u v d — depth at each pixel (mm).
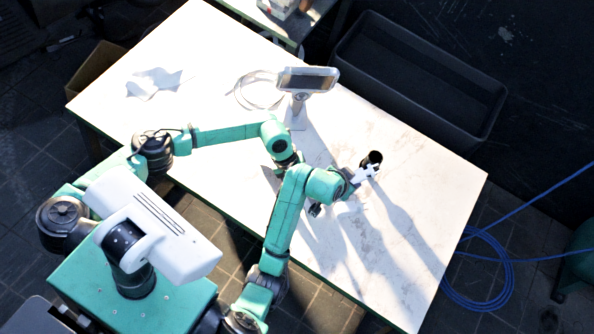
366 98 1986
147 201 748
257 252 2113
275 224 1113
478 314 2167
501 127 2245
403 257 1373
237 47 1630
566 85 1931
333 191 1036
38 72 2341
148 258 702
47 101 2276
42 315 723
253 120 1196
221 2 1733
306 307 2038
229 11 2768
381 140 1556
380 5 2108
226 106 1507
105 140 2234
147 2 2564
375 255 1359
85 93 1435
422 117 1901
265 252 1135
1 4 2138
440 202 1485
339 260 1332
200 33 1629
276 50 1656
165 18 2654
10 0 2156
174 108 1468
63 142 2191
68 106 1404
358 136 1547
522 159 2318
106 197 720
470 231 2366
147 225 707
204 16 1669
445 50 2102
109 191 730
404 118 1956
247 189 1383
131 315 842
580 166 2175
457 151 1936
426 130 1941
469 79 2069
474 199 1513
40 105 2260
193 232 750
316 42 2461
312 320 2016
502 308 2202
